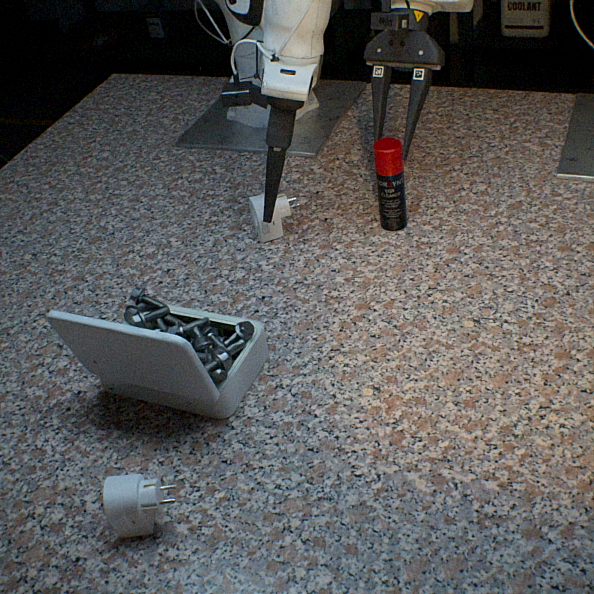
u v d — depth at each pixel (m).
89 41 3.974
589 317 1.072
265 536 0.883
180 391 1.003
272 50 1.108
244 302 1.203
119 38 3.960
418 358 1.061
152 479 0.891
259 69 1.147
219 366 0.989
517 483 0.887
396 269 1.211
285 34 1.090
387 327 1.116
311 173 1.459
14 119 3.834
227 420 1.025
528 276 1.155
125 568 0.876
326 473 0.938
